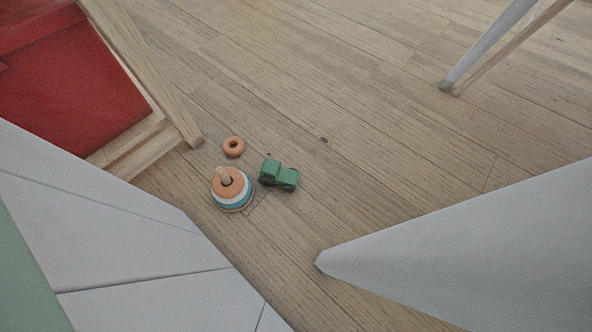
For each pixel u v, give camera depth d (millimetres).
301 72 731
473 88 709
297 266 448
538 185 72
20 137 168
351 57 775
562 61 784
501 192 86
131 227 195
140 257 164
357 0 965
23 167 139
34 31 267
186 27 844
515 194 78
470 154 586
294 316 407
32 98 313
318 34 838
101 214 170
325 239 474
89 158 437
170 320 130
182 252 251
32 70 295
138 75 349
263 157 571
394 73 737
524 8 473
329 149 586
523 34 524
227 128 614
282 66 744
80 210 151
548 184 69
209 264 301
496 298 69
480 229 82
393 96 685
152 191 520
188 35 820
